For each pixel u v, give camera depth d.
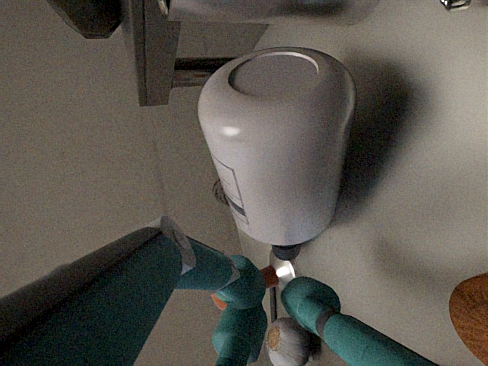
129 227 0.441
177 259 0.051
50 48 0.420
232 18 0.120
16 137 0.396
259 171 0.116
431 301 0.140
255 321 0.124
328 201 0.147
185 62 0.345
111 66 0.449
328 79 0.108
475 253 0.116
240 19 0.122
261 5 0.115
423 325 0.148
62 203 0.410
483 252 0.113
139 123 0.458
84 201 0.421
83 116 0.429
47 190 0.405
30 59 0.409
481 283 0.105
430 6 0.112
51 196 0.406
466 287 0.110
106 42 0.449
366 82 0.149
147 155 0.459
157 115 0.469
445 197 0.123
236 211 0.163
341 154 0.124
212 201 0.493
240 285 0.111
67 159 0.417
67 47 0.428
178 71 0.342
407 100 0.130
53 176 0.409
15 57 0.403
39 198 0.401
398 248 0.152
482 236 0.112
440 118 0.118
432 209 0.129
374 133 0.151
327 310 0.106
